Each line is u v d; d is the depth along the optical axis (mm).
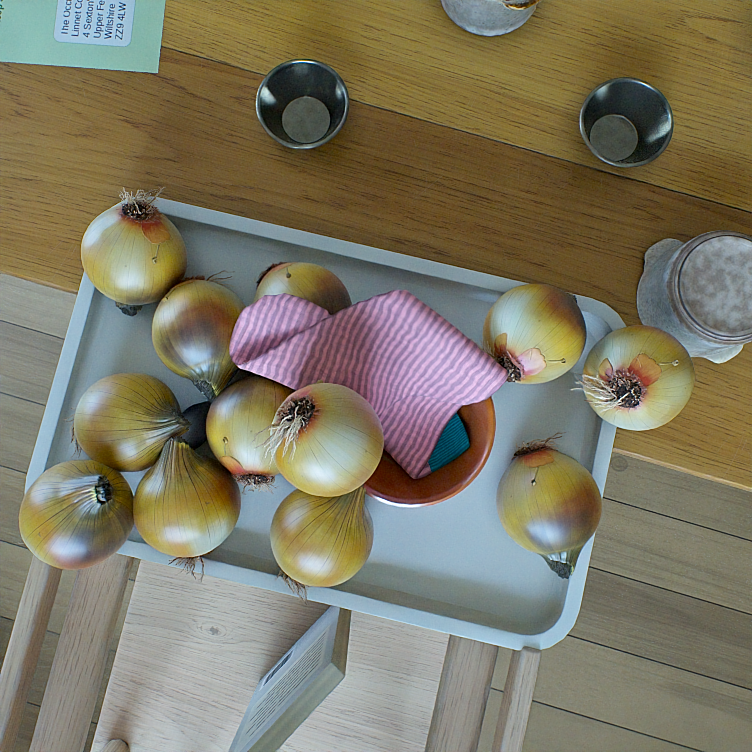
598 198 537
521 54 548
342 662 497
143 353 511
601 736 1219
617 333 444
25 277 532
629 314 529
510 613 495
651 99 520
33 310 1286
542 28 550
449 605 494
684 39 550
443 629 476
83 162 539
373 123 542
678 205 537
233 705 665
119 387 441
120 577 508
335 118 530
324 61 547
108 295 468
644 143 533
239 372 510
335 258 514
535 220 535
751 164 540
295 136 540
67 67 546
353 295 516
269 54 547
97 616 504
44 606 483
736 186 539
